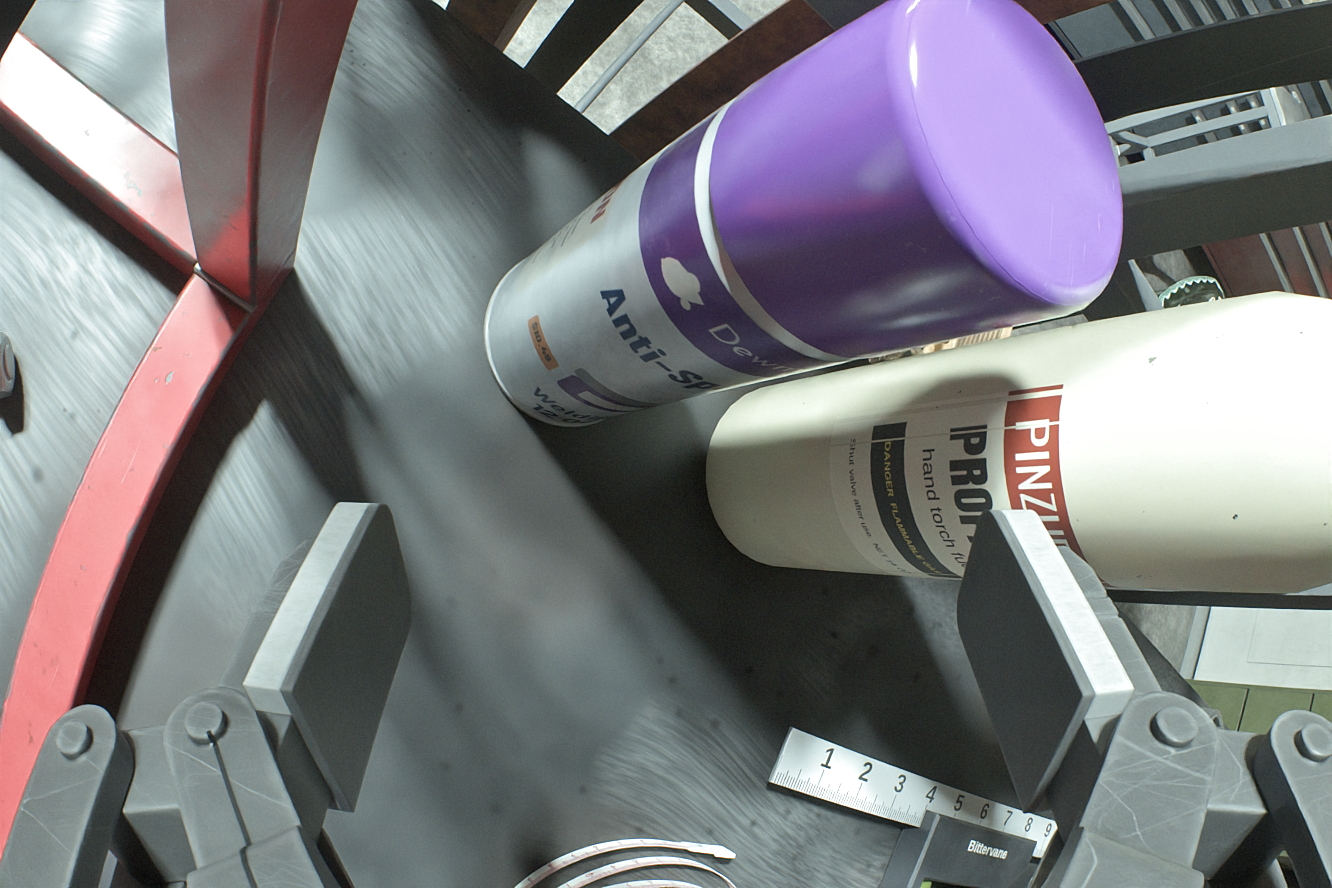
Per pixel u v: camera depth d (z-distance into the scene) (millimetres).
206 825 50
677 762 300
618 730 286
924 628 384
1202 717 72
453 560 253
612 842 279
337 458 230
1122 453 167
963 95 108
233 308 187
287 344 219
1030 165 117
